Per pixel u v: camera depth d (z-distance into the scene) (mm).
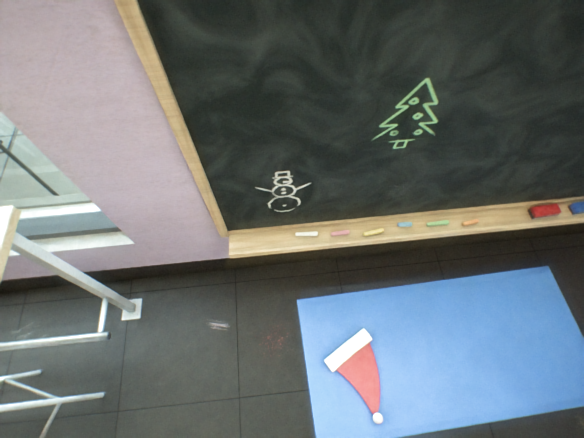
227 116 939
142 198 1285
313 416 1671
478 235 1962
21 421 1667
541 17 771
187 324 1878
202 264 1907
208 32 723
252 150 1076
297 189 1304
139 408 1692
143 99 885
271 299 1939
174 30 711
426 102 971
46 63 767
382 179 1304
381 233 1557
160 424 1660
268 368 1774
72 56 760
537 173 1386
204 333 1856
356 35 765
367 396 1689
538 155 1270
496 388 1712
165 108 876
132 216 1392
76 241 1616
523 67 894
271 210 1425
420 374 1745
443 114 1022
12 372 1769
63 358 1800
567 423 1649
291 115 961
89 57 767
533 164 1322
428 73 880
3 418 1672
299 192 1324
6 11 662
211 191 1238
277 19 714
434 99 963
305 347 1816
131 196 1266
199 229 1553
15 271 1747
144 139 1014
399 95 937
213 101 888
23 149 2444
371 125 1032
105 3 670
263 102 909
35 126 924
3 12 663
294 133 1028
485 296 1926
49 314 1906
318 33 752
